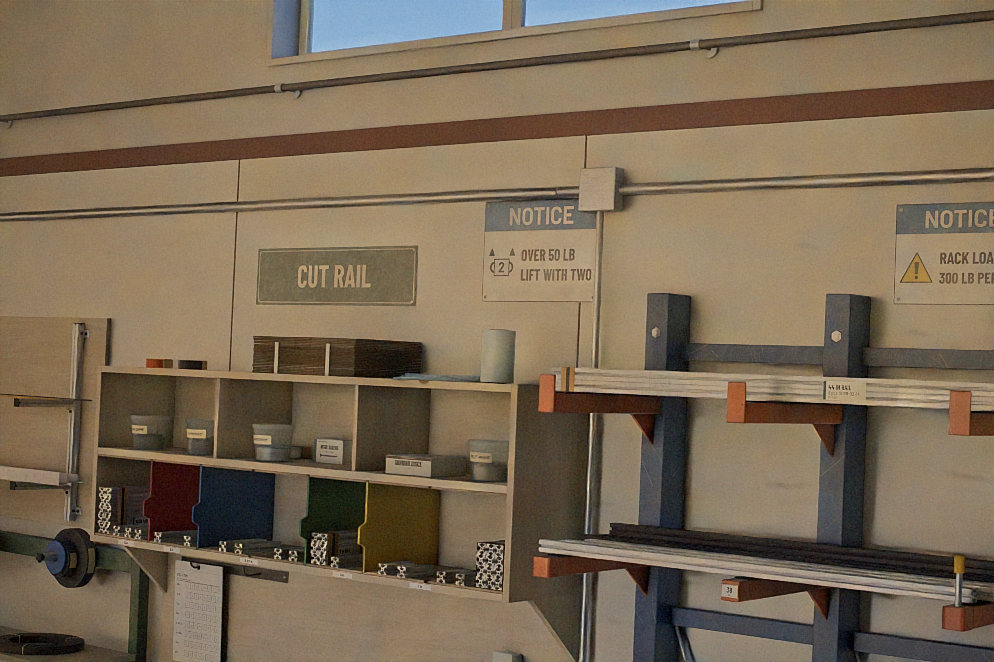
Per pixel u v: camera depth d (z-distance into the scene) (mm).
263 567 4705
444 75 4407
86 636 5195
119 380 4806
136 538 4622
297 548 4328
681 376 3467
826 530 3534
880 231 3612
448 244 4362
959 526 3469
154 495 4610
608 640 3994
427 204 4414
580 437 4028
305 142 4705
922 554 3323
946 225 3516
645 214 3990
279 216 4755
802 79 3753
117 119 5232
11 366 5469
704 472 3854
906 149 3584
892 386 3175
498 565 3864
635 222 4006
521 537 3853
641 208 3997
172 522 4662
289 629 4631
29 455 5387
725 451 3823
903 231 3575
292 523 4643
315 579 4578
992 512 3426
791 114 3759
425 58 4451
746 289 3810
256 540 4488
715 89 3892
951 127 3522
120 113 5224
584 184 4036
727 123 3861
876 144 3628
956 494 3476
